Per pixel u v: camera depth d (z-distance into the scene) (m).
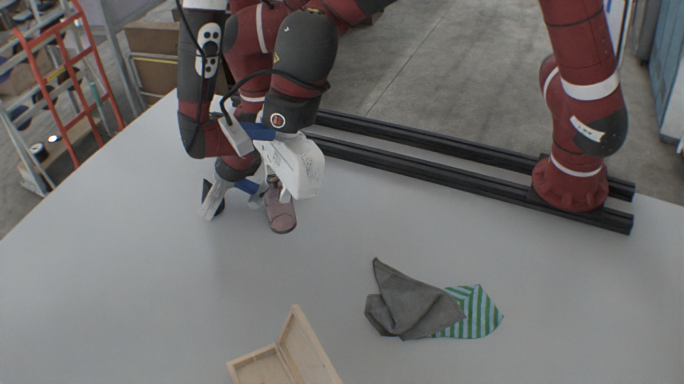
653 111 2.715
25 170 2.587
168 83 2.525
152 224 1.272
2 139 3.192
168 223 1.270
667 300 0.929
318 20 0.689
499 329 0.949
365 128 1.461
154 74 2.530
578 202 1.116
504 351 0.910
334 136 1.494
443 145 1.364
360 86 3.136
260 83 1.407
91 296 1.095
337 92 3.103
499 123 2.716
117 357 0.962
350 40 3.679
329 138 1.419
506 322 0.960
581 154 1.041
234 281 1.107
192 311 1.050
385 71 3.261
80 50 2.564
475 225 1.172
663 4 2.606
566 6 0.635
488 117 2.768
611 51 0.686
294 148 0.757
